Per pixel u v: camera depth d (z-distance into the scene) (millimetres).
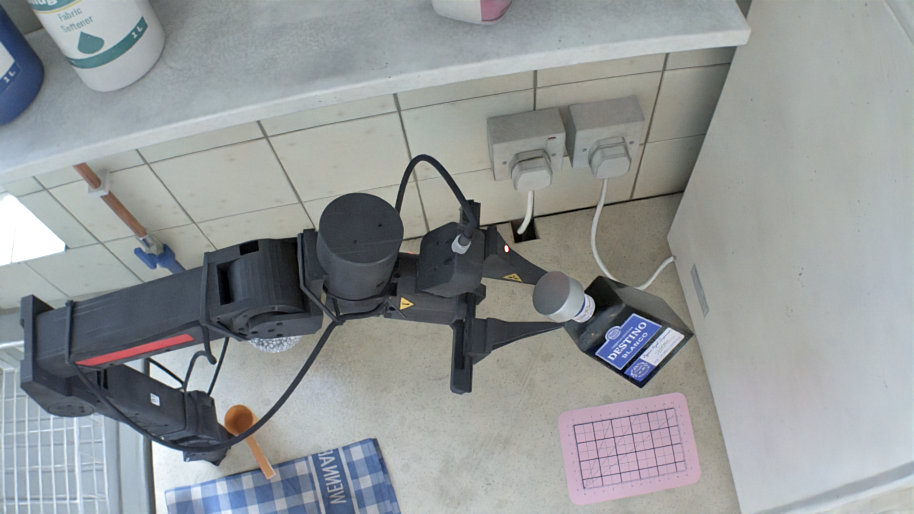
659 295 1000
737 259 753
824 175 524
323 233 503
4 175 495
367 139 828
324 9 533
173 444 507
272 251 549
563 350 974
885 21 390
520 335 590
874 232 460
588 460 899
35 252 908
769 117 607
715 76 817
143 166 790
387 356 986
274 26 529
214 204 892
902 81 388
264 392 972
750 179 680
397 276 574
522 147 825
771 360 693
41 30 565
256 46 521
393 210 527
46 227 927
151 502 911
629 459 895
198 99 502
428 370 974
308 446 933
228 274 553
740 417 806
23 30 562
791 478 662
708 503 859
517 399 947
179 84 511
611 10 513
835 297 537
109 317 538
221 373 988
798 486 645
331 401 961
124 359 558
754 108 636
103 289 1049
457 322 590
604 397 939
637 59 770
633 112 819
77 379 587
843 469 543
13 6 533
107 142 493
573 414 929
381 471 904
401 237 517
